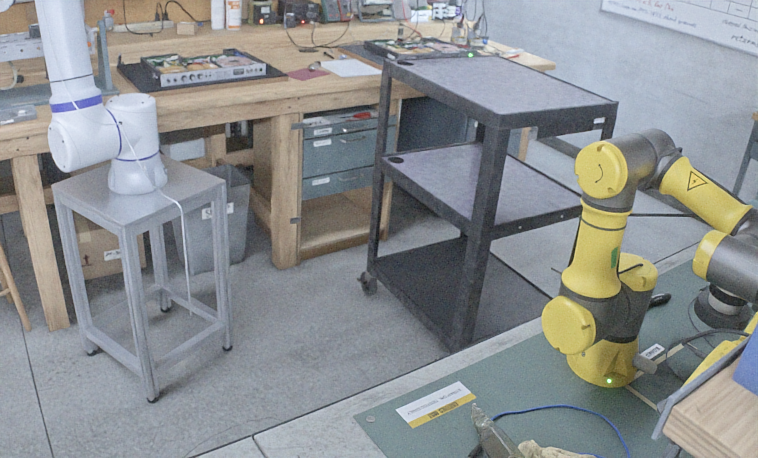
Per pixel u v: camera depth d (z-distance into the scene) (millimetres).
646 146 822
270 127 2897
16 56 1985
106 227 1816
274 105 2483
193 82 2322
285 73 2514
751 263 666
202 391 2174
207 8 3113
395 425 915
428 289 2523
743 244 688
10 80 2342
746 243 692
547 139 4733
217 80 2365
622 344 995
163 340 2399
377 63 2791
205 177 2072
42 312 2467
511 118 1821
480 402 971
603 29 4081
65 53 1638
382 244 3213
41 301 2532
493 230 2000
